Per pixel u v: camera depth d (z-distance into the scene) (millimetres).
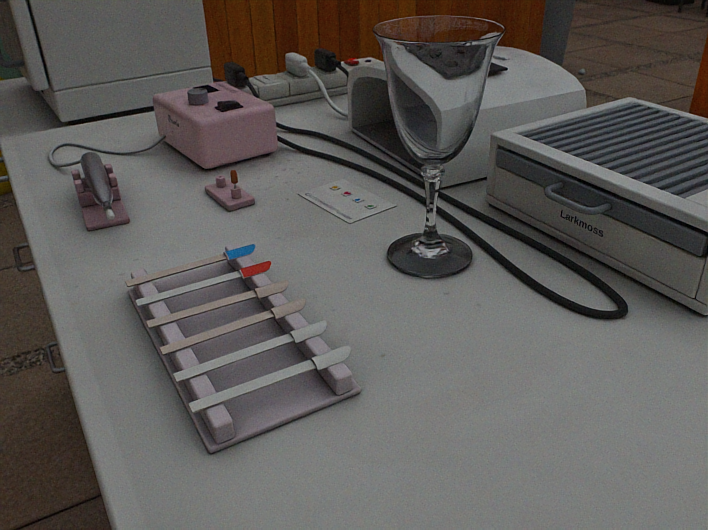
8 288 1958
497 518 336
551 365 439
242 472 366
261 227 624
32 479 1325
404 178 716
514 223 618
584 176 534
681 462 365
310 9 2677
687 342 457
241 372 433
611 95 3483
